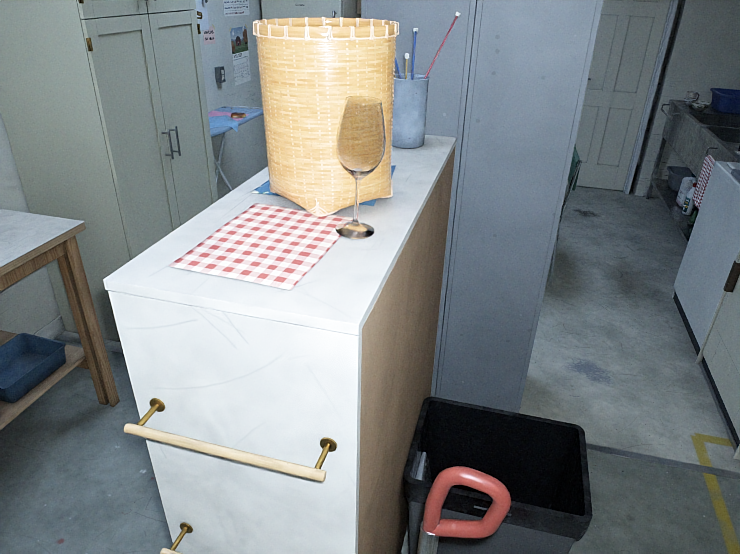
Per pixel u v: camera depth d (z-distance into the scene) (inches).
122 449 87.98
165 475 38.58
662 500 81.82
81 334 89.41
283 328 29.10
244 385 31.99
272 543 39.07
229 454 31.28
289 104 36.25
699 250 118.64
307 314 28.38
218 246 34.86
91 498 79.48
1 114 93.73
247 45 175.11
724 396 95.79
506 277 82.87
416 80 52.96
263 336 29.76
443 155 54.60
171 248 34.71
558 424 65.56
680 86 181.35
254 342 30.14
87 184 95.97
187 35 107.48
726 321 97.10
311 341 29.02
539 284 81.97
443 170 53.15
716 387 100.82
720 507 80.80
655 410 99.42
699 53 175.41
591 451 90.32
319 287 30.86
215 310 29.82
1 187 96.69
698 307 114.28
